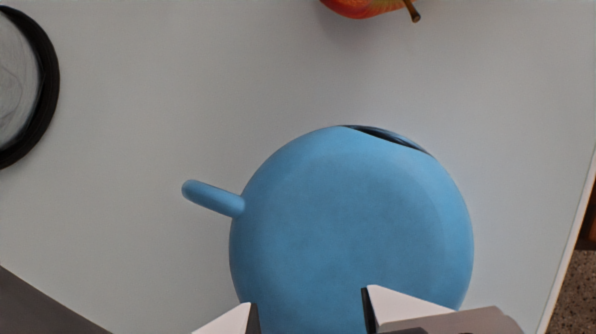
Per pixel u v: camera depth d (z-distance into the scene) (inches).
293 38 16.25
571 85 14.83
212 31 16.67
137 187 17.06
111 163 17.21
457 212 13.15
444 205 13.06
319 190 13.41
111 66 17.22
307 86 16.18
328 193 13.38
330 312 13.37
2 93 15.24
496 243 15.24
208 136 16.69
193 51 16.77
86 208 17.34
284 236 13.56
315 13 16.13
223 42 16.61
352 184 13.28
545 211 14.99
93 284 17.30
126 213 17.12
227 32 16.59
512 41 15.13
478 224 15.33
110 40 17.22
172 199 16.88
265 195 13.75
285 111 16.30
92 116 17.32
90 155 17.33
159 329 16.94
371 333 8.92
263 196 13.77
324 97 16.10
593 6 14.67
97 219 17.28
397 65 15.73
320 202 13.41
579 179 14.80
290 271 13.53
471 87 15.35
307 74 16.18
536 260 15.03
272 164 13.95
